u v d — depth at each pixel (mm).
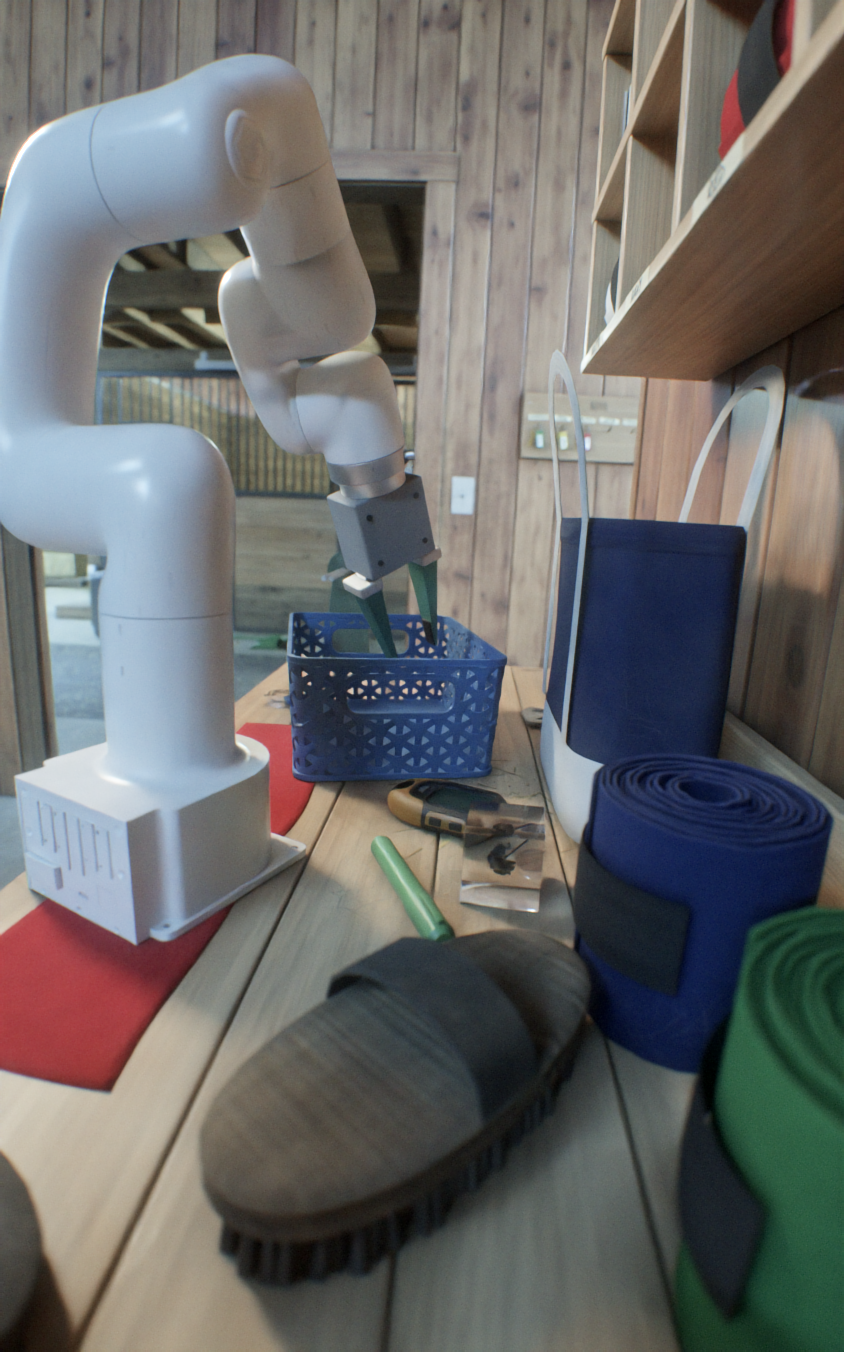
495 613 2289
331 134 1992
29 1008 306
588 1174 242
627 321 547
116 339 8673
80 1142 240
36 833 388
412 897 400
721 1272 159
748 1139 161
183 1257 202
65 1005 311
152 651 379
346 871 456
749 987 182
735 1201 156
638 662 463
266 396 562
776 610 565
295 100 404
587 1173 242
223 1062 287
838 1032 161
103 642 390
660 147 539
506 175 1996
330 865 463
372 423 582
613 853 306
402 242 5136
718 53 376
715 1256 161
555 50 1910
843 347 469
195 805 374
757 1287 154
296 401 578
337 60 1941
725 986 281
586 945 333
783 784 331
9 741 2452
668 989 284
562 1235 218
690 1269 185
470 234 2038
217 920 390
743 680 627
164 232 395
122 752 396
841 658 459
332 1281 199
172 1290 192
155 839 364
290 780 604
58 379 416
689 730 473
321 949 371
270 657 5188
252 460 9245
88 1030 297
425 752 619
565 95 1938
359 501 626
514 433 2161
